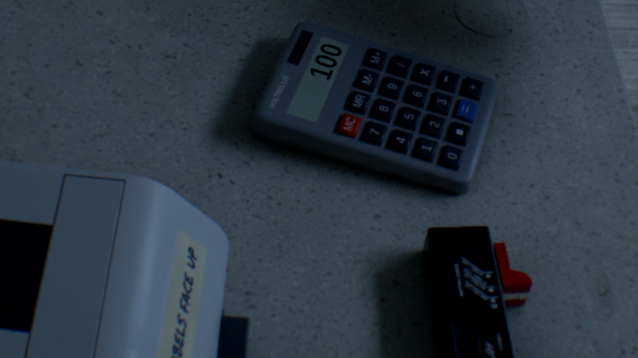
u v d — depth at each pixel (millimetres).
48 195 542
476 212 738
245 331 553
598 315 686
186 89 794
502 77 830
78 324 491
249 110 785
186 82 798
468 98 794
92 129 759
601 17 888
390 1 879
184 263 544
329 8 867
